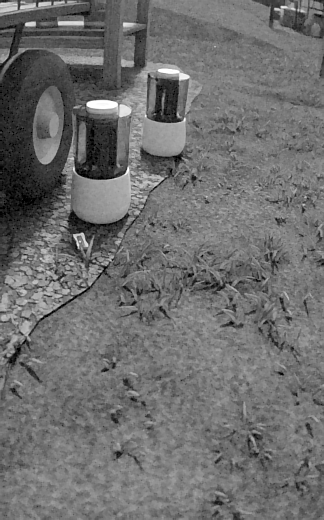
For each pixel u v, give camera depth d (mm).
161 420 391
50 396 405
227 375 440
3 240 610
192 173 811
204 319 508
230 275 567
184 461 355
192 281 551
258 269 572
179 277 570
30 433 368
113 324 493
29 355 445
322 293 559
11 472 332
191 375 438
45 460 346
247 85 1571
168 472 346
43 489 322
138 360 451
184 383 429
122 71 1612
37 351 451
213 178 828
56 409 393
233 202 752
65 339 468
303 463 352
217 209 727
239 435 379
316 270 602
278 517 306
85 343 466
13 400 396
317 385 430
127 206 664
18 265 564
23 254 585
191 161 890
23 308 498
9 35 1339
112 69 1315
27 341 461
